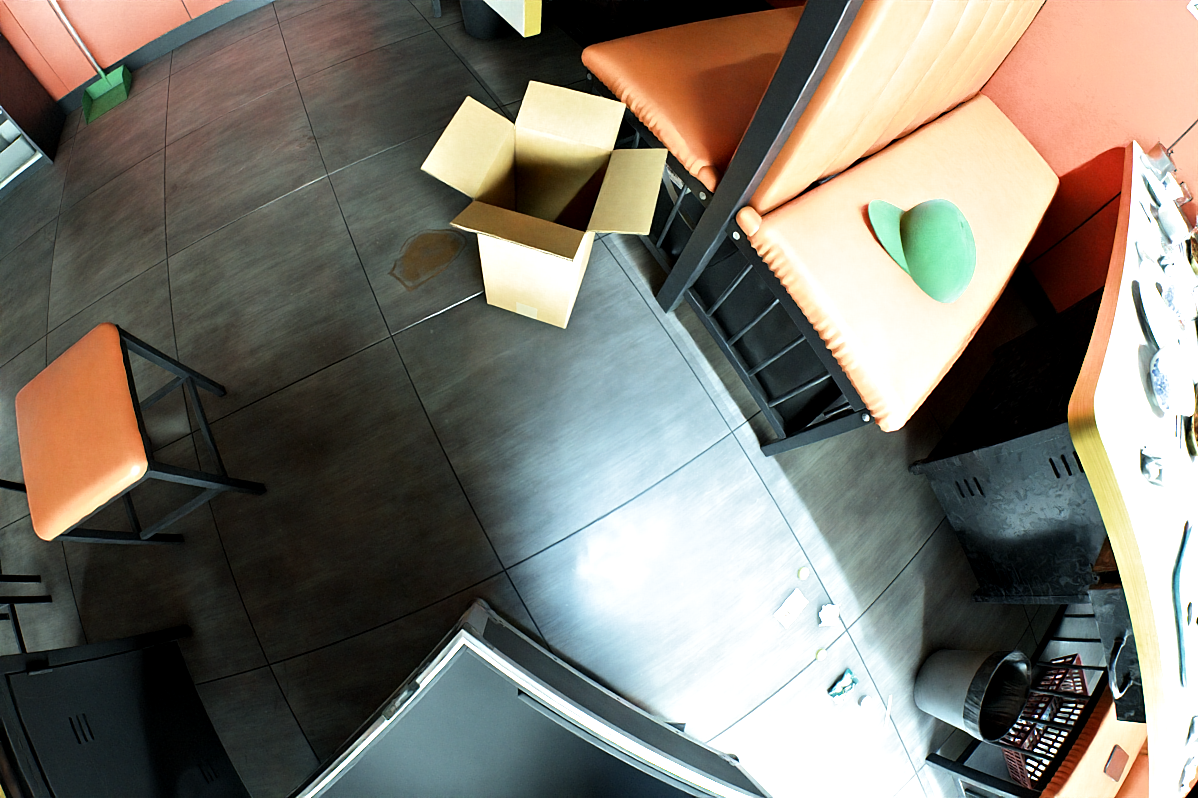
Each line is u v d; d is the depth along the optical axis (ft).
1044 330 2.576
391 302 3.711
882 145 2.570
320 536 2.885
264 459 3.124
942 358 1.880
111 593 2.510
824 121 1.714
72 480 1.644
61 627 2.270
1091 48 1.804
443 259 3.882
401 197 4.195
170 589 2.602
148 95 5.332
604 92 3.058
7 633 2.089
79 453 1.702
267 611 2.607
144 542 2.369
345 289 3.770
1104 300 1.052
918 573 2.531
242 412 3.285
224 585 2.667
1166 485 0.555
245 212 4.180
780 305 3.283
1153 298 0.894
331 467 3.115
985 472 2.159
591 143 2.693
